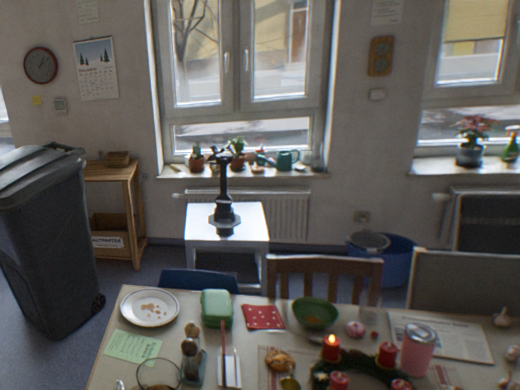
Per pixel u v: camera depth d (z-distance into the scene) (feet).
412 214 9.605
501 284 5.426
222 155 9.371
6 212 7.815
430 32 8.101
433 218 9.482
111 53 10.430
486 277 5.476
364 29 8.464
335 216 10.234
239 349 5.671
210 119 11.026
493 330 5.146
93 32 10.390
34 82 11.387
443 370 4.850
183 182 11.246
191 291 6.801
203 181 11.036
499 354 4.853
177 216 11.747
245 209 10.008
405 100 8.726
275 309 6.144
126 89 10.708
